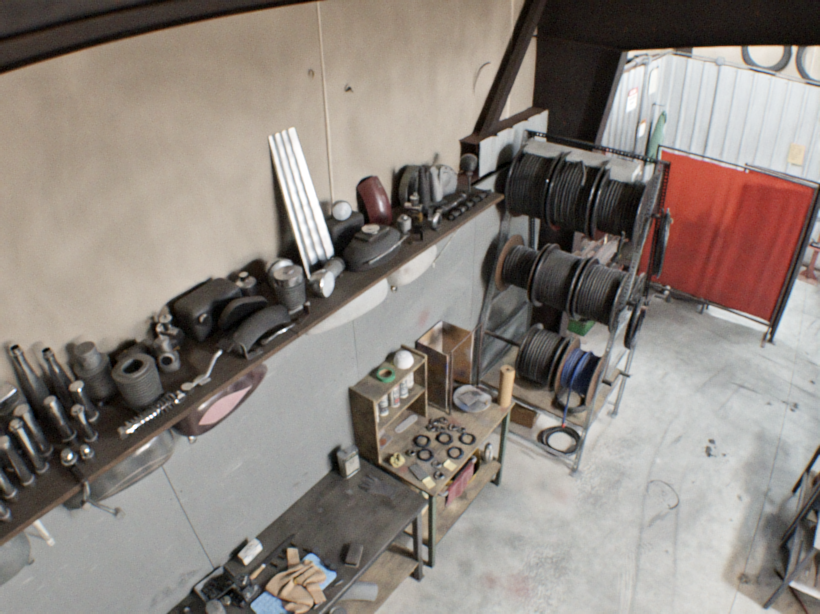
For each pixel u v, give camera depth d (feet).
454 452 11.089
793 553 10.084
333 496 10.172
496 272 12.779
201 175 7.054
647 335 18.693
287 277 7.571
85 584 6.560
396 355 10.834
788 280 17.183
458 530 12.754
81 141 5.575
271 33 7.150
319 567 8.892
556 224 12.063
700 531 12.150
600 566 11.681
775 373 16.650
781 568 10.938
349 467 10.431
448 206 10.343
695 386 16.437
